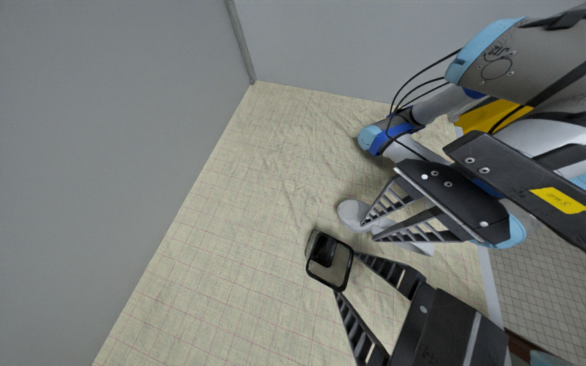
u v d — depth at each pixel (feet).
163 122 0.933
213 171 1.372
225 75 1.369
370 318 0.936
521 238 0.563
